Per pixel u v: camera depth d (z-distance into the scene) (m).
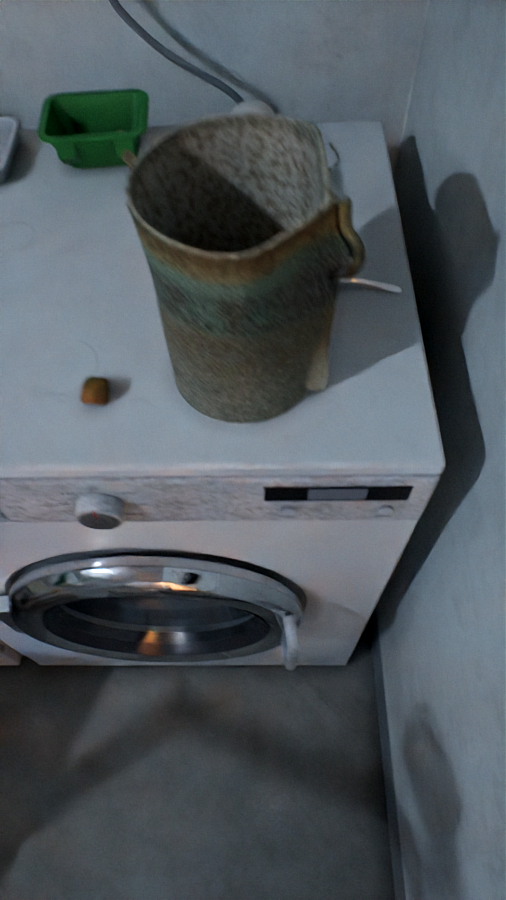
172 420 0.613
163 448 0.596
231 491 0.622
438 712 0.842
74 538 0.739
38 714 1.328
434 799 0.866
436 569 0.845
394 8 0.868
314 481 0.604
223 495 0.630
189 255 0.418
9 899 1.159
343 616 1.018
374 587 0.890
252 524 0.701
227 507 0.654
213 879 1.167
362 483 0.606
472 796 0.703
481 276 0.659
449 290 0.774
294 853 1.186
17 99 0.981
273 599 0.833
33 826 1.220
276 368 0.539
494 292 0.622
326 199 0.434
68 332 0.677
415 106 0.939
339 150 0.838
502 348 0.602
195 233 0.570
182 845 1.197
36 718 1.324
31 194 0.805
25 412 0.622
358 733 1.293
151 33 0.897
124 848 1.197
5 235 0.764
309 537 0.733
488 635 0.648
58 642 0.994
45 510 0.663
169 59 0.852
